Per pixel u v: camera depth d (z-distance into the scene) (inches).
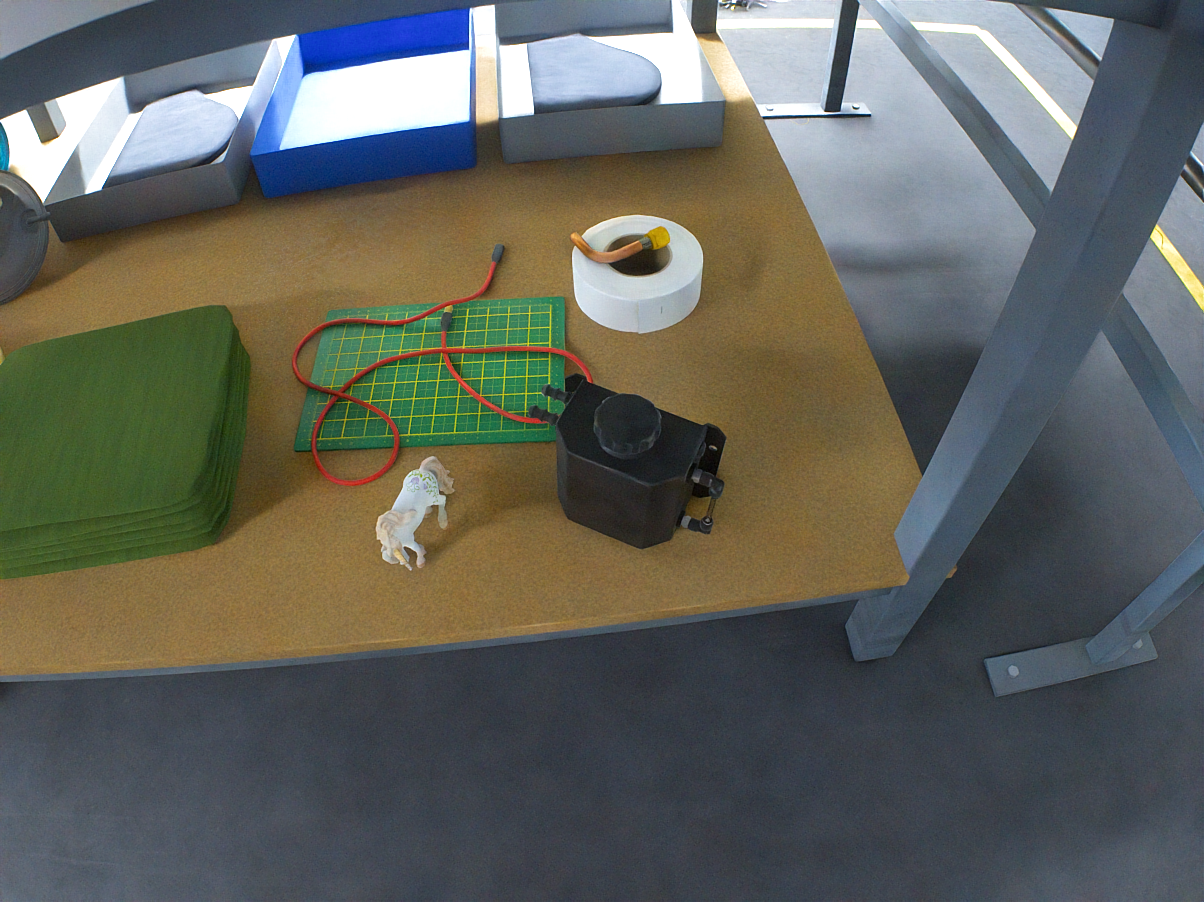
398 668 38.42
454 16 53.13
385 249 41.49
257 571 30.78
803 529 31.38
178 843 33.31
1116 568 40.35
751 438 33.92
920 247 55.17
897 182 59.68
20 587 30.36
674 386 35.60
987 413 22.80
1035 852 32.36
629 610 29.63
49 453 29.96
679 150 45.99
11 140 72.41
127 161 47.73
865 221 56.80
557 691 37.69
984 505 26.33
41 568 30.44
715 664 38.27
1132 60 13.62
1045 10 29.84
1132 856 31.68
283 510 32.38
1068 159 16.83
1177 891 30.36
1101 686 36.64
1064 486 43.46
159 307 39.84
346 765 35.69
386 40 53.83
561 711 37.13
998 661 37.42
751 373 35.95
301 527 31.90
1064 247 17.73
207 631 29.31
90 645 28.90
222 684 37.90
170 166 46.75
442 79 51.70
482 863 33.22
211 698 37.47
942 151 62.42
